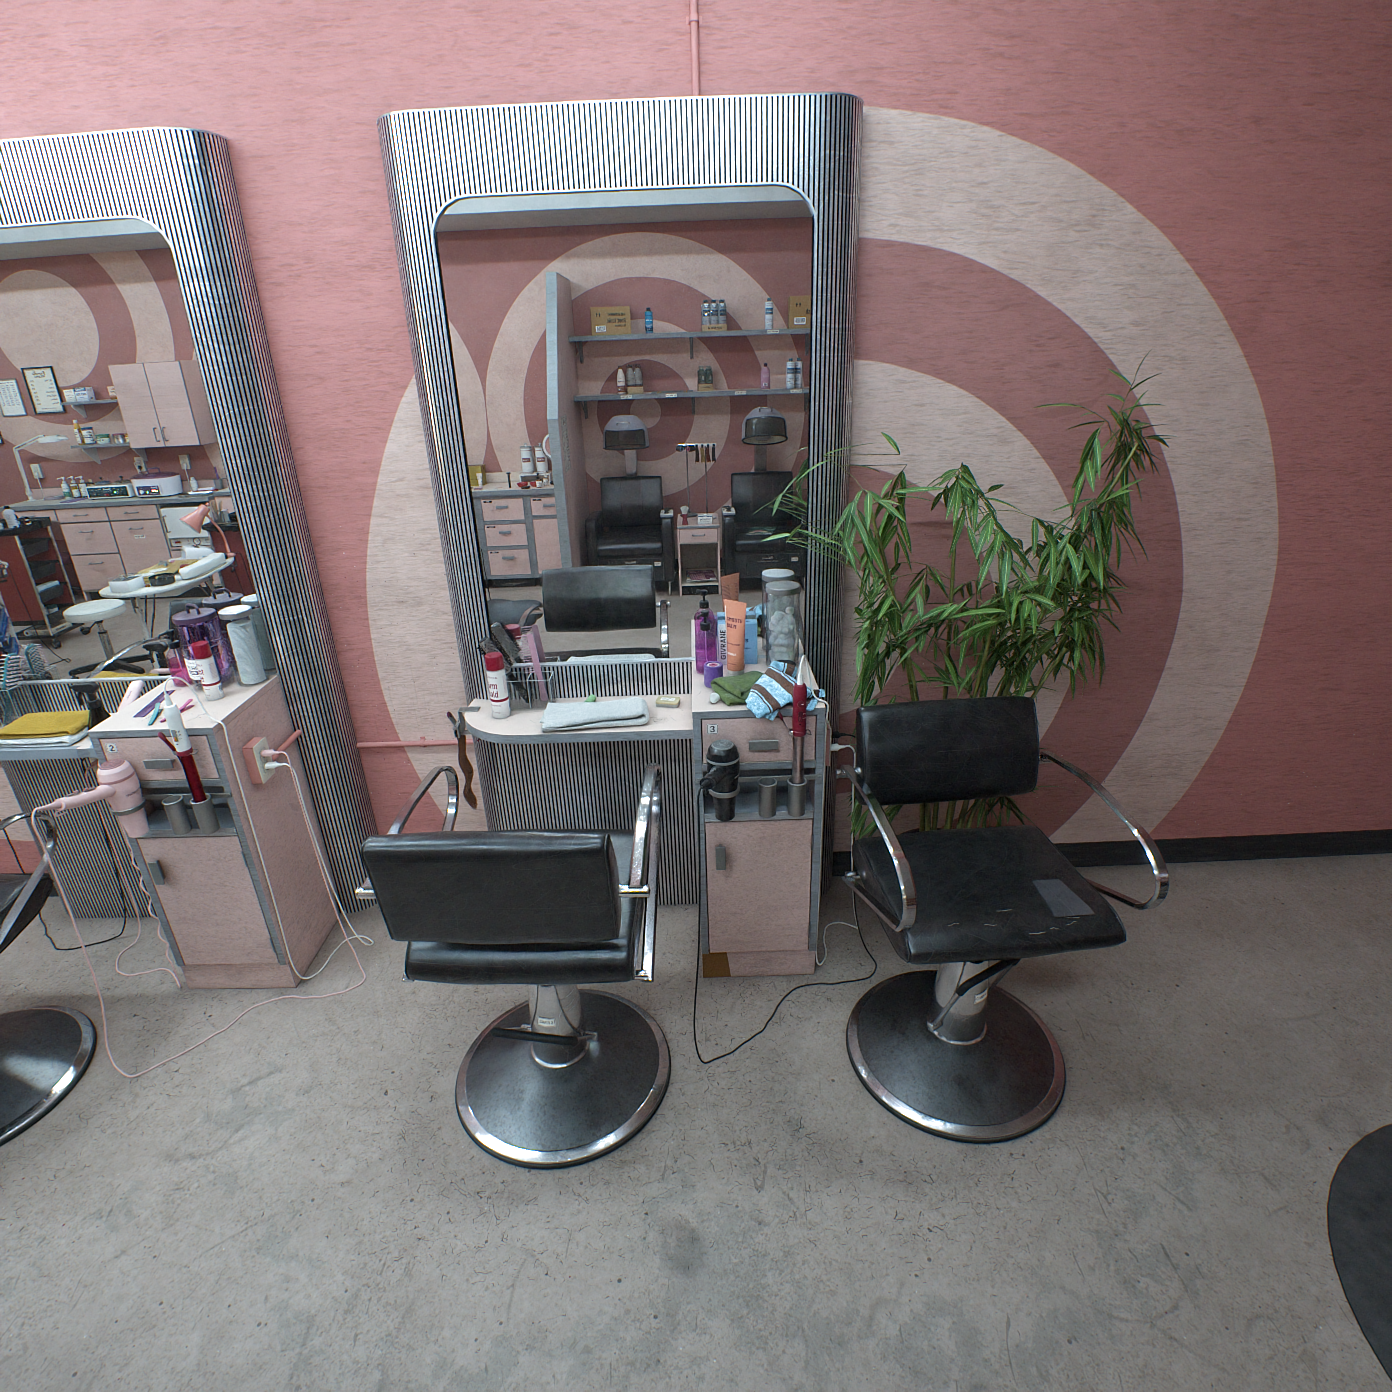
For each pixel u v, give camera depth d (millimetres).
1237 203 2047
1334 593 2487
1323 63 1917
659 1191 1816
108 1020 2338
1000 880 1890
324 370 2200
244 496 2199
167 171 1878
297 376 2205
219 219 1966
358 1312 1587
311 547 2384
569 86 1938
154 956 2597
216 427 2119
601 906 1528
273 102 1941
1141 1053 2117
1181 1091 2001
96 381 2078
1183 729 2680
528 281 1997
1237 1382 1415
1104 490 2172
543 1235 1728
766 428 2148
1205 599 2493
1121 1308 1545
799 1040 2209
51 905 2861
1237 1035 2155
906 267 2109
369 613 2489
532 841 1462
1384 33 1890
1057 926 1727
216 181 1942
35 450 2148
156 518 2229
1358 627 2534
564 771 2559
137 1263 1679
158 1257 1692
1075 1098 1999
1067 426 2278
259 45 1892
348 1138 1962
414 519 2372
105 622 2353
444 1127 1986
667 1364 1490
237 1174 1874
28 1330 1552
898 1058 2068
